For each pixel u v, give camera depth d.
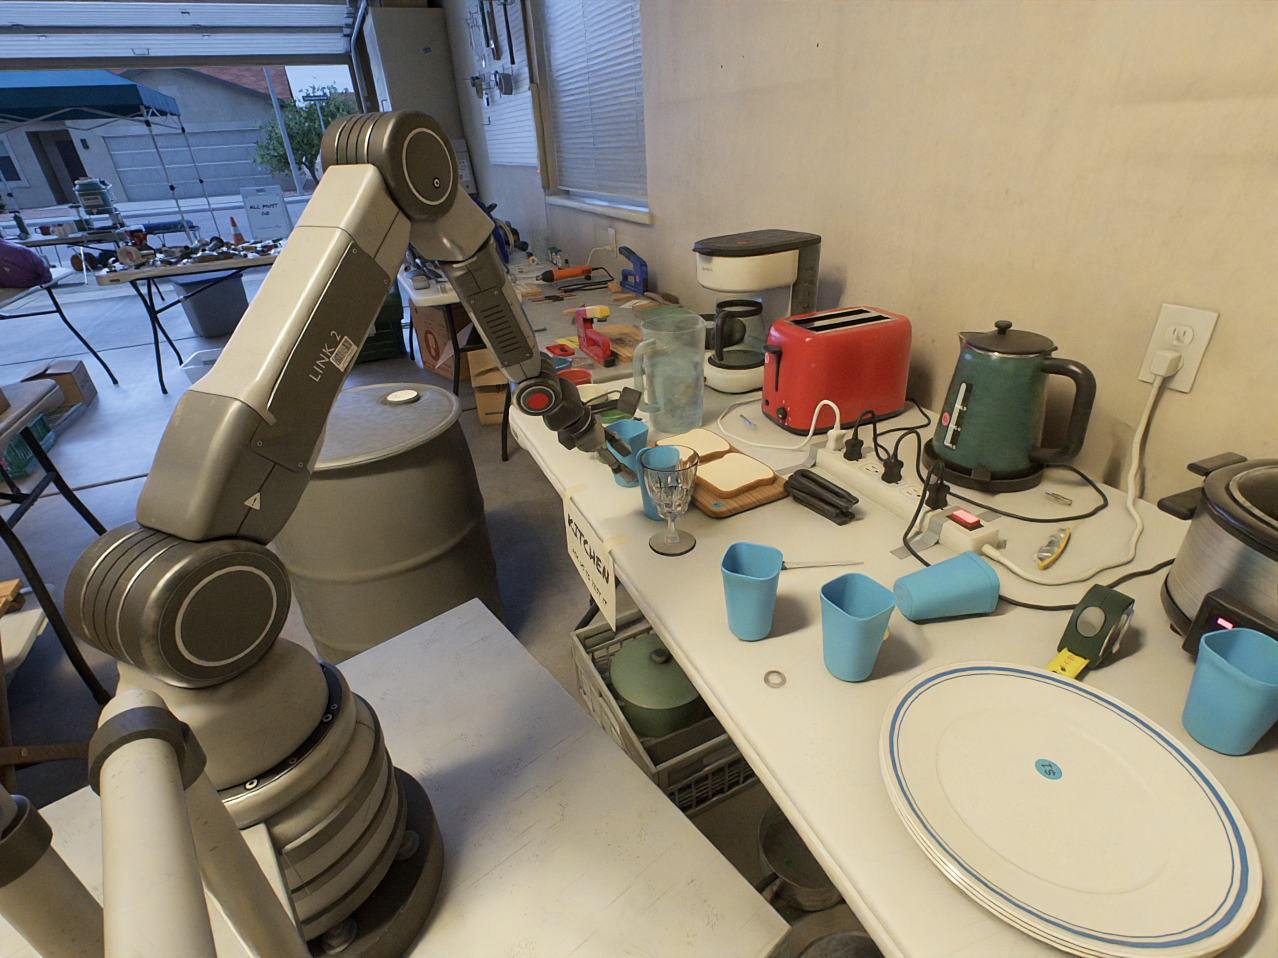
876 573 0.824
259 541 0.423
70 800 0.677
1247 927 0.450
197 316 5.002
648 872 0.577
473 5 3.695
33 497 1.660
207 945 0.131
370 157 0.472
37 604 1.827
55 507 2.687
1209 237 0.841
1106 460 1.033
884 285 1.375
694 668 0.714
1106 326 0.984
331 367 0.456
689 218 2.067
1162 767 0.536
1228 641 0.573
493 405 3.171
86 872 0.606
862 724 0.619
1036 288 1.070
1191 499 0.717
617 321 2.012
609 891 0.565
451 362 3.764
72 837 0.639
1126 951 0.414
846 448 1.028
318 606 1.407
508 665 0.816
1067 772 0.545
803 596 0.792
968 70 1.088
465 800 0.651
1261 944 0.440
